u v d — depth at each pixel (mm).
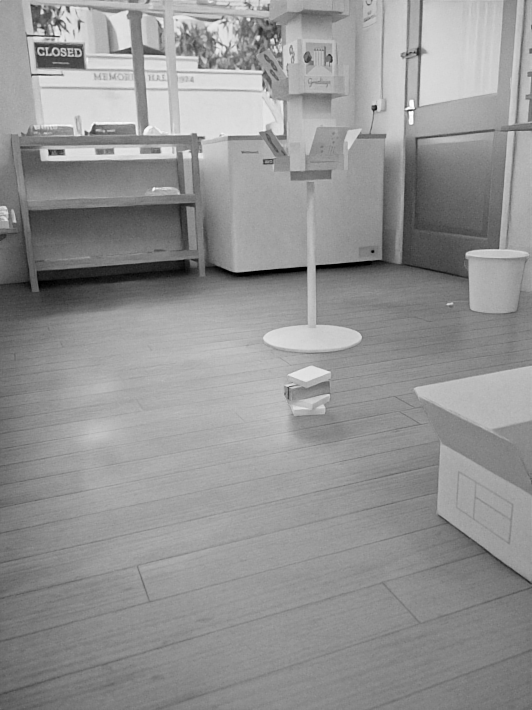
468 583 1043
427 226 4153
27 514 1300
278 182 4034
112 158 4394
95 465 1511
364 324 2792
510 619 958
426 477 1403
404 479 1397
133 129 3904
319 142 2223
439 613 975
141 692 844
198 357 2371
